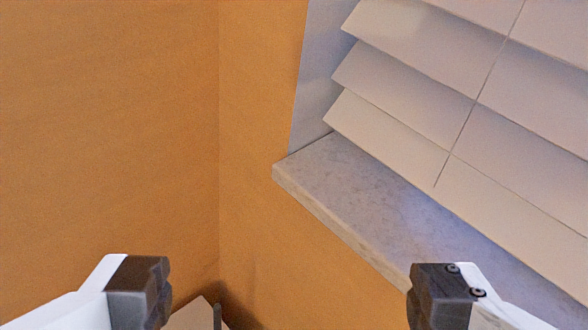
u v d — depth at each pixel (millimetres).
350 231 341
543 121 248
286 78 357
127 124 393
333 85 390
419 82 320
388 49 303
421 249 334
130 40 347
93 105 358
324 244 417
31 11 286
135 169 431
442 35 288
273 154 420
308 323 515
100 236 451
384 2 314
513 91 259
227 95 440
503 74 264
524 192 271
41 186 368
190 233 563
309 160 397
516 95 258
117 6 324
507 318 83
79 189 397
